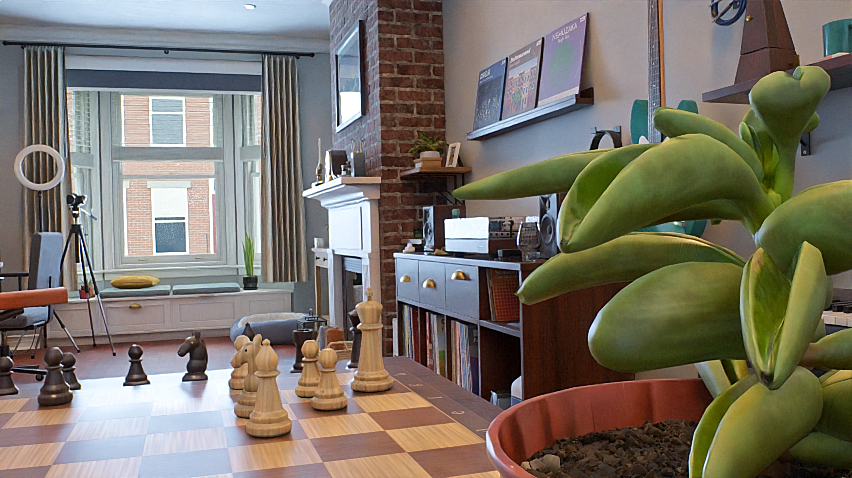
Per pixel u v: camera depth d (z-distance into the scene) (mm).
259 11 5565
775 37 1588
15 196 5742
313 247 6495
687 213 165
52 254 4231
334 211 4870
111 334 5968
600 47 2498
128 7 5346
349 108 4540
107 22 5700
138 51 6024
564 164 169
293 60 6326
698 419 211
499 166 3342
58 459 378
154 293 6089
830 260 137
